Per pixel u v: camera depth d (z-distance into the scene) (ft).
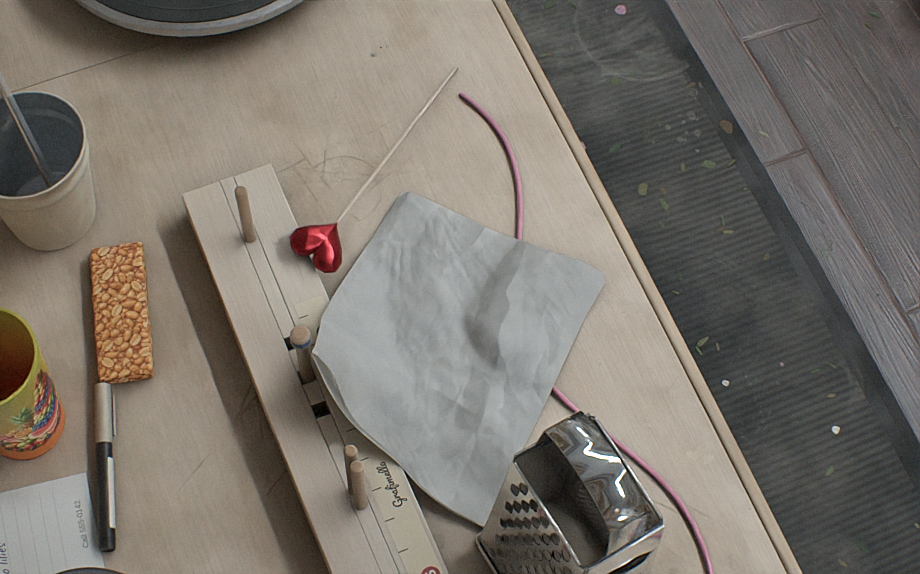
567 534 3.466
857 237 7.277
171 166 3.906
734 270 7.146
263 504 3.475
